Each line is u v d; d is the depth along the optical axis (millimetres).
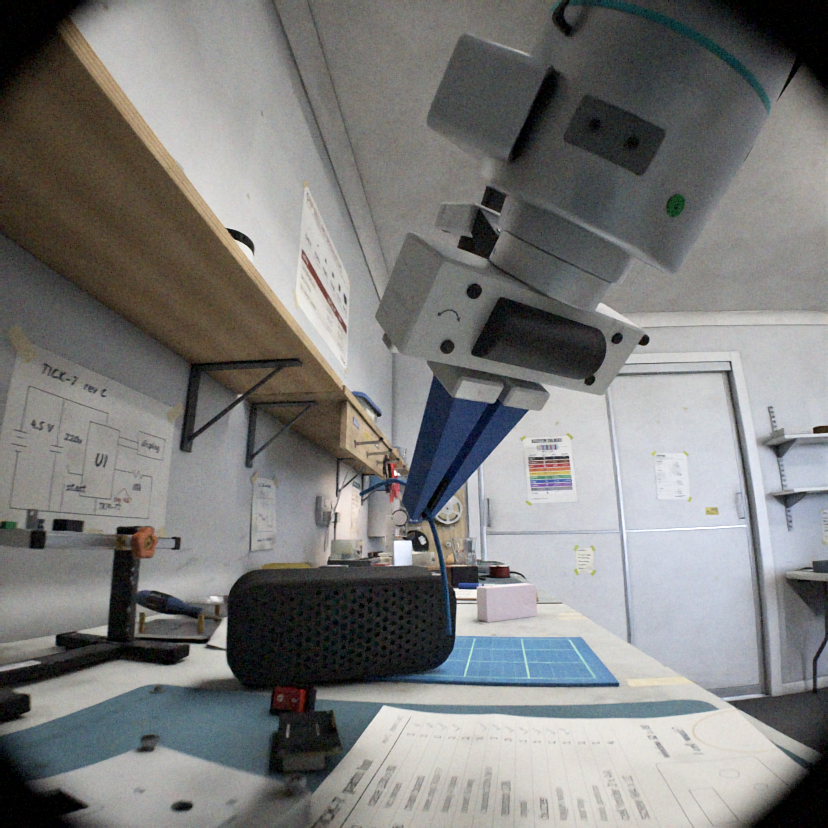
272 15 1101
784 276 2481
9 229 406
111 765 165
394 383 3129
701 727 225
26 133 299
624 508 2812
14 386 434
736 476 2776
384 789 182
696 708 256
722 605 2594
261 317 613
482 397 223
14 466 430
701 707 257
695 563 2677
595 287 192
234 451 918
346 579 348
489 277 182
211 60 814
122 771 161
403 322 188
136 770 164
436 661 366
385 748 224
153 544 327
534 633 528
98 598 537
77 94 275
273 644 322
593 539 2751
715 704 264
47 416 476
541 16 1201
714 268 2451
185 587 728
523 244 190
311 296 1437
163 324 627
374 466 1257
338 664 337
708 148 144
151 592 557
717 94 134
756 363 2882
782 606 2491
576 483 2847
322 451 1503
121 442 594
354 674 342
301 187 1360
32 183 351
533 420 2980
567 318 210
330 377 841
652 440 2897
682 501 2780
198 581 767
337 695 315
